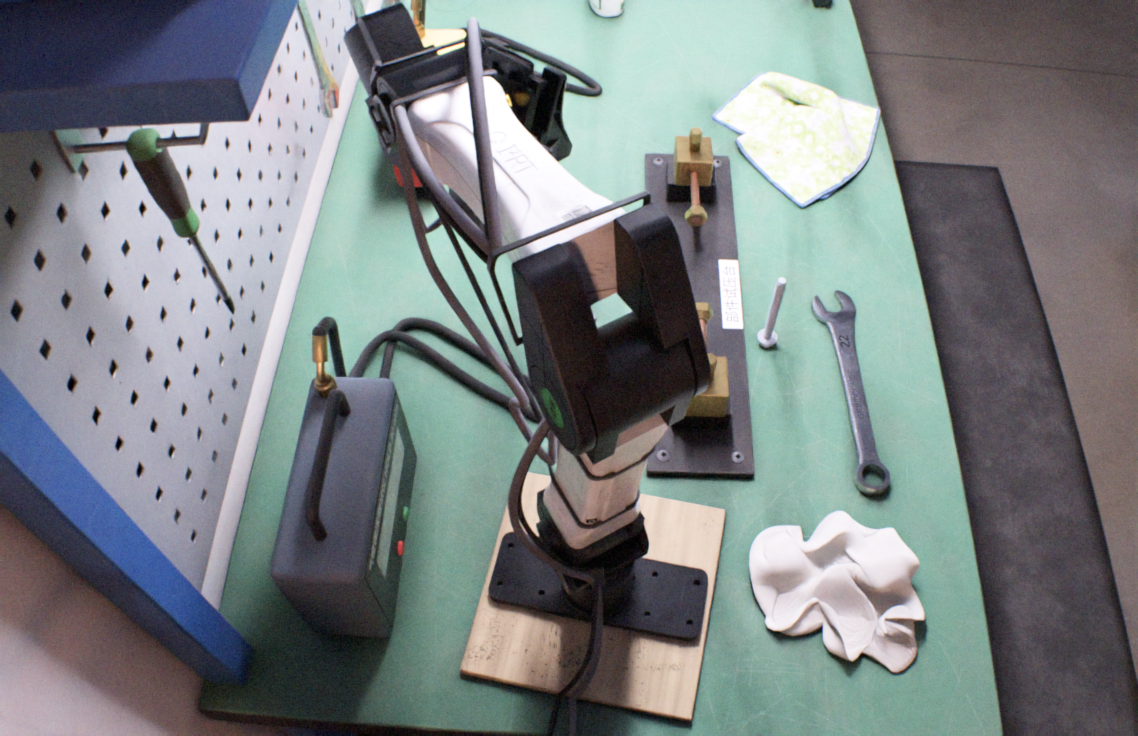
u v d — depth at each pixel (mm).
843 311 1052
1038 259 2151
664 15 1389
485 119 497
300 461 796
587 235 508
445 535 919
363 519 765
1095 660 1598
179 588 694
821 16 1388
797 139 1201
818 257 1110
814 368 1020
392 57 676
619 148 1221
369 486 783
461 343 1038
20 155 487
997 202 2251
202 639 736
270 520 930
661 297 513
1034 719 1545
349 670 843
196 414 749
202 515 764
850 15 1390
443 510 934
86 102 315
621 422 532
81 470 551
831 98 1210
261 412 1004
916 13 2717
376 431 812
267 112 880
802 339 1042
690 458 950
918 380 1008
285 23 351
